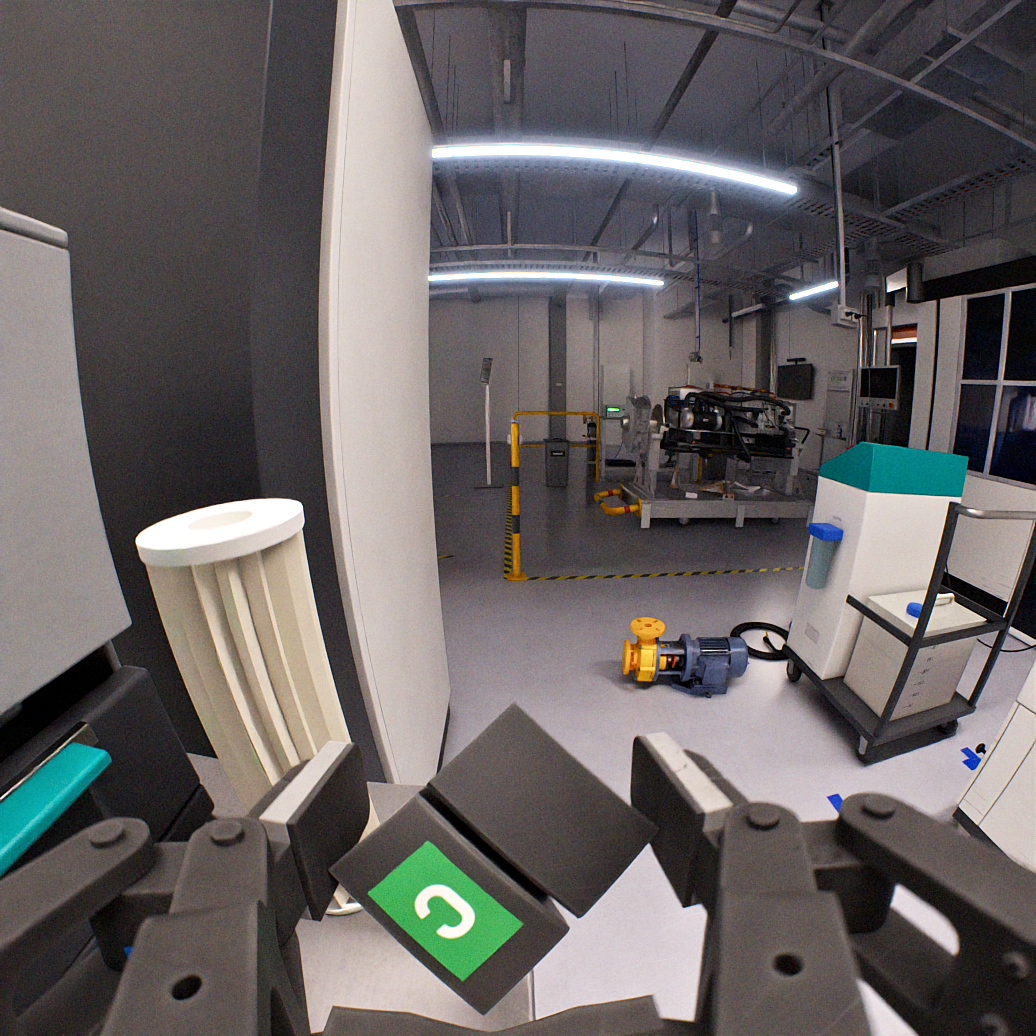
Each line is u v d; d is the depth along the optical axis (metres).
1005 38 1.009
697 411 3.719
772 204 2.983
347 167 0.463
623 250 5.512
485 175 3.749
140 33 0.208
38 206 0.251
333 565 0.557
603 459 6.135
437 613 1.365
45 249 0.086
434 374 10.691
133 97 0.231
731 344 9.336
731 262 7.684
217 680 0.105
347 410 0.599
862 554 1.239
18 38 0.184
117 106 0.231
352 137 0.456
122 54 0.213
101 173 0.252
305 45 0.285
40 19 0.182
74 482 0.114
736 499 3.921
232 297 0.315
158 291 0.302
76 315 0.296
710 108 2.980
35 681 0.092
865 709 1.200
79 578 0.116
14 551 0.089
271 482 0.391
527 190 4.149
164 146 0.254
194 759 0.219
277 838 0.052
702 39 1.557
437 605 1.371
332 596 0.549
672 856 0.064
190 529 0.104
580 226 6.626
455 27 2.116
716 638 1.671
